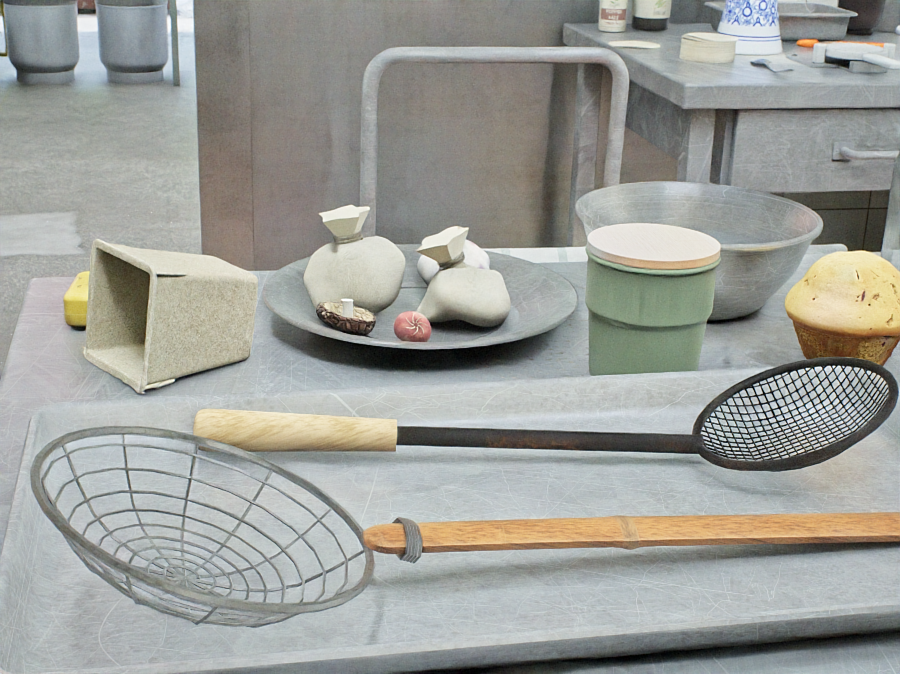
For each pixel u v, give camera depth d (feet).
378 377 2.831
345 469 2.416
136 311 2.905
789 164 6.642
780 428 2.644
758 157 6.596
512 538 2.035
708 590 2.065
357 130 8.466
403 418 2.574
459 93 8.511
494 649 1.813
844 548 2.202
